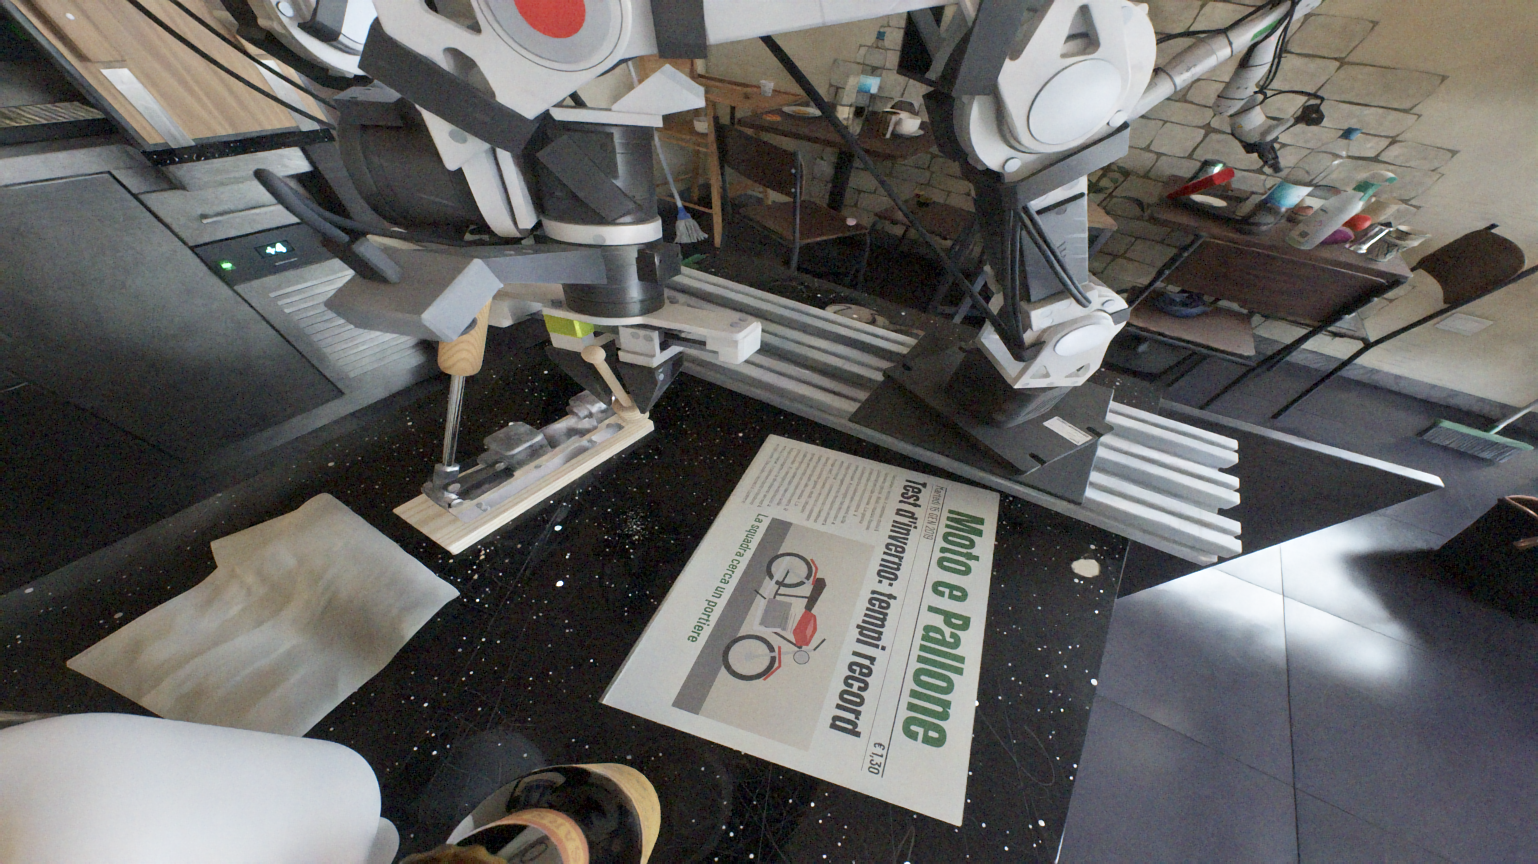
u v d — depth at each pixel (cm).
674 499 42.0
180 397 114.6
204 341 112.1
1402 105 162.8
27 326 90.7
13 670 28.9
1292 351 216.3
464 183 21.5
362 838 19.5
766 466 44.9
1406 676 126.2
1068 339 35.6
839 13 17.8
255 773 15.8
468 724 29.1
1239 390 212.9
